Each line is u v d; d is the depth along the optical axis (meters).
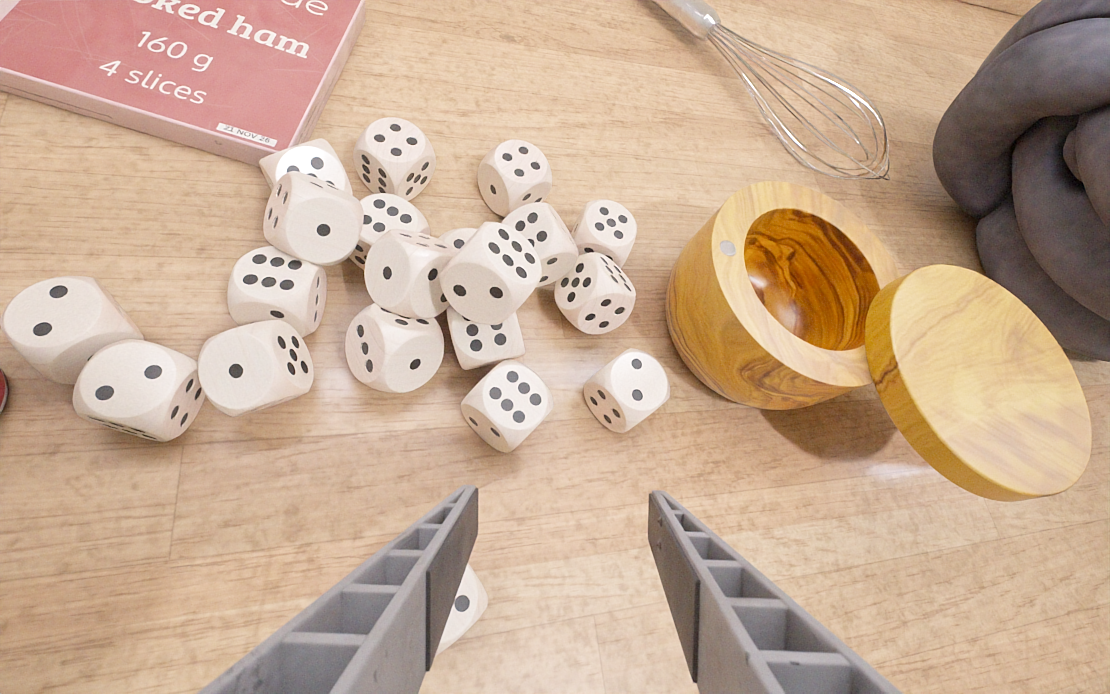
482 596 0.190
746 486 0.267
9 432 0.193
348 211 0.215
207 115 0.247
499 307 0.201
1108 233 0.296
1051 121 0.322
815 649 0.085
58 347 0.181
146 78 0.246
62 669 0.172
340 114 0.288
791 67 0.426
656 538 0.148
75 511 0.189
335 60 0.283
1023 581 0.291
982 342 0.239
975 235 0.406
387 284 0.215
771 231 0.278
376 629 0.083
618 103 0.353
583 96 0.346
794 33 0.448
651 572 0.237
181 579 0.190
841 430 0.297
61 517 0.187
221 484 0.205
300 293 0.209
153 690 0.176
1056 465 0.222
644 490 0.251
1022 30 0.308
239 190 0.254
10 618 0.174
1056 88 0.281
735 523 0.257
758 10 0.446
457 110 0.312
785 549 0.259
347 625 0.097
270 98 0.261
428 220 0.277
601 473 0.249
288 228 0.205
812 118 0.407
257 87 0.261
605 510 0.242
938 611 0.269
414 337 0.209
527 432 0.218
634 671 0.219
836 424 0.298
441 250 0.217
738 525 0.257
